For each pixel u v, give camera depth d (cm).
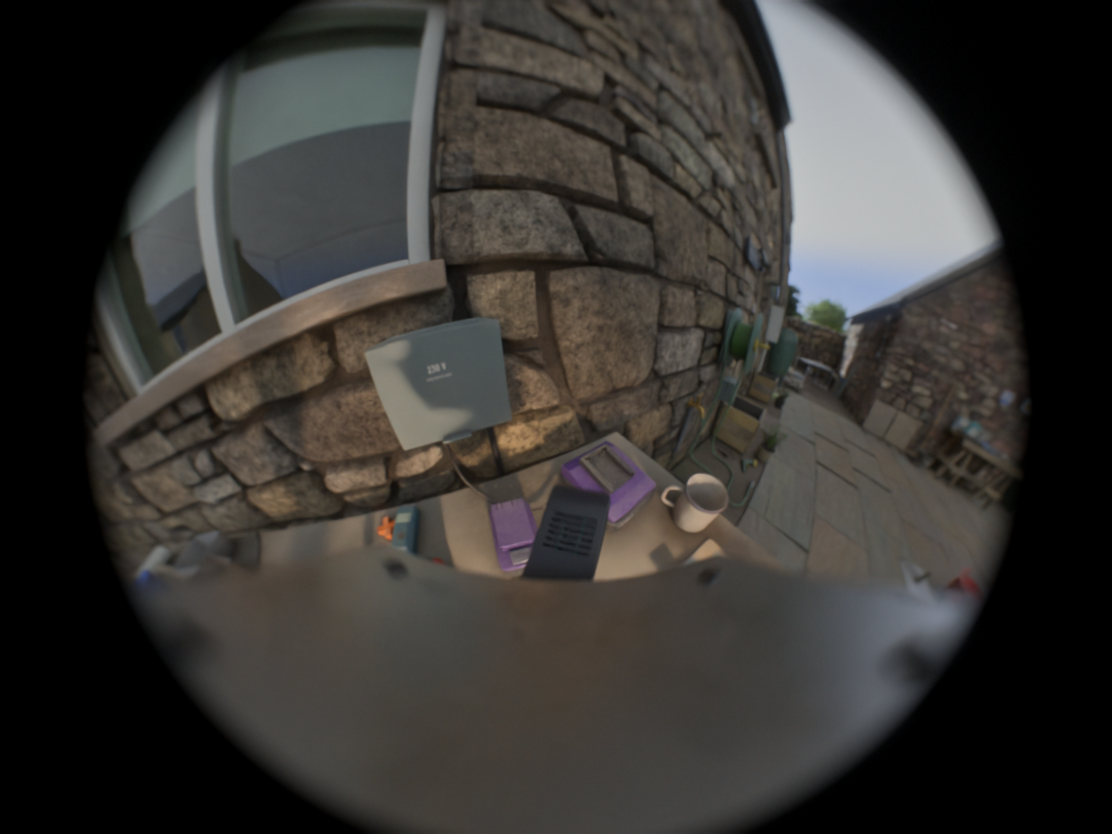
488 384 29.8
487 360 28.2
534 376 46.4
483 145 18.0
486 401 30.8
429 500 35.7
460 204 23.1
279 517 19.8
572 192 31.8
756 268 88.9
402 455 40.4
